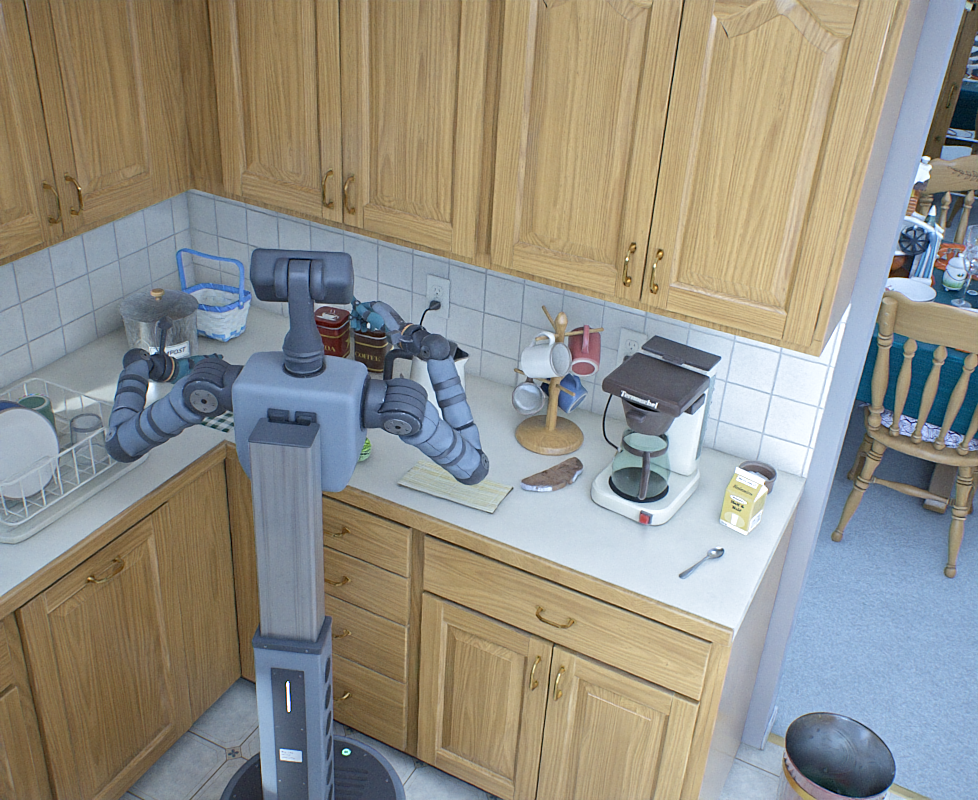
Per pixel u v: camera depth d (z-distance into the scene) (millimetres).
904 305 3397
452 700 2661
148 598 2545
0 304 2676
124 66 2406
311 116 2455
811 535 2702
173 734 2800
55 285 2814
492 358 2908
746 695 2837
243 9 2409
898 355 3668
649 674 2318
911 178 2249
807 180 2008
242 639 2985
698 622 2169
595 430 2757
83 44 2291
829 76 1913
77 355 2918
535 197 2276
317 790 2319
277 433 1915
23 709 2299
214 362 2062
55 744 2392
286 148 2522
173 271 3202
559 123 2178
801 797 2662
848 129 1929
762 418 2613
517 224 2327
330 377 1996
